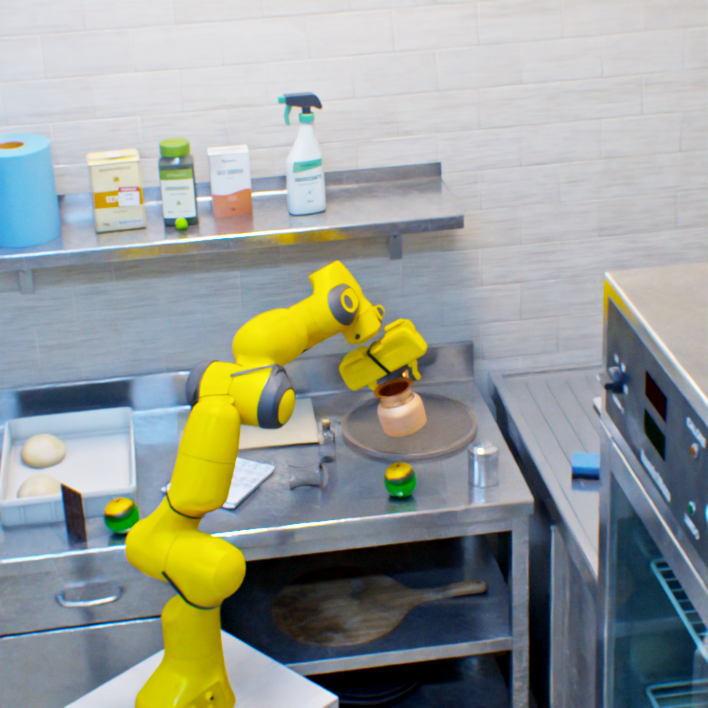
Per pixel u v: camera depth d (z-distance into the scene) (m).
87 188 3.776
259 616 3.849
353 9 3.695
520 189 3.938
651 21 3.812
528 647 3.738
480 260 4.001
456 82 3.802
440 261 3.986
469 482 3.624
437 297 4.025
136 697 3.093
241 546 3.483
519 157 3.904
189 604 2.981
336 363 4.036
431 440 3.787
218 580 2.931
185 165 3.600
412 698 4.025
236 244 3.600
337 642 3.724
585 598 3.425
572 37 3.800
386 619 3.799
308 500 3.582
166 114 3.732
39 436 3.773
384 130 3.825
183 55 3.681
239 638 3.771
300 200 3.674
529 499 3.547
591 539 3.385
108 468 3.737
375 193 3.808
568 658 3.642
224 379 3.048
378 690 3.941
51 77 3.658
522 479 3.627
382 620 3.796
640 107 3.897
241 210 3.698
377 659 3.698
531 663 4.056
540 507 3.769
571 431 3.825
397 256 3.956
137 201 3.622
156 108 3.722
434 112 3.825
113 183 3.596
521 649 3.737
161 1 3.624
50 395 3.957
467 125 3.851
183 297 3.924
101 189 3.596
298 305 3.407
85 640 3.547
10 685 3.565
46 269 3.843
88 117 3.708
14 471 3.745
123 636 3.557
